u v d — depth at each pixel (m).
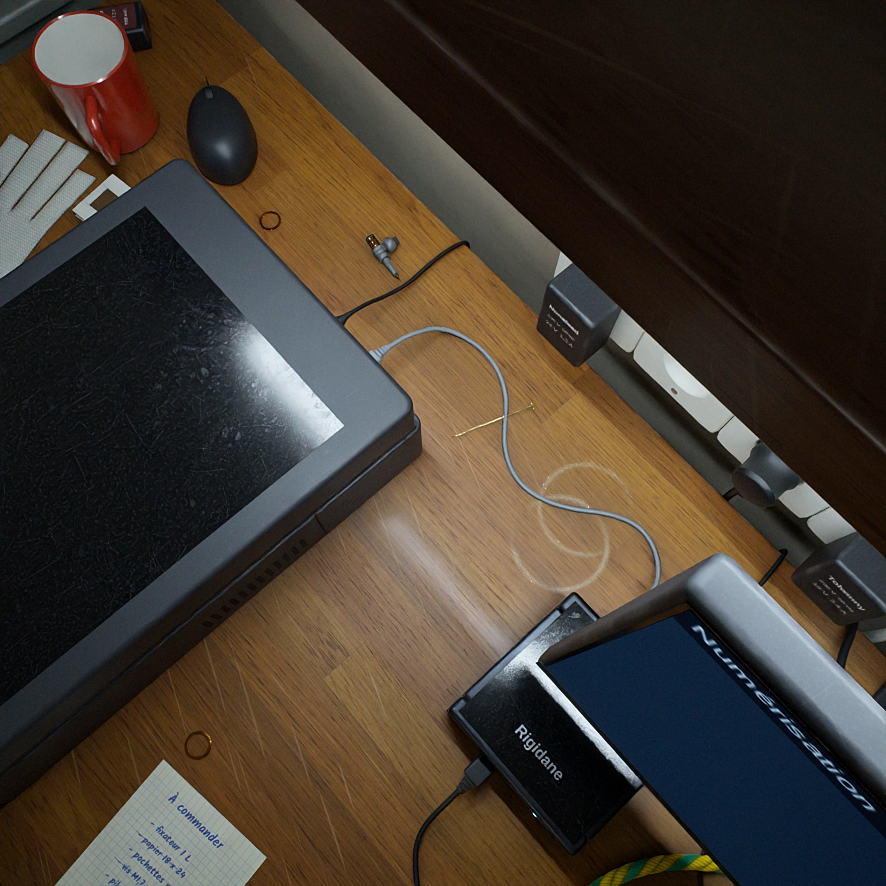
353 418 0.582
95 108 0.706
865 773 0.193
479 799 0.616
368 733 0.630
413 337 0.731
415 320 0.736
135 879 0.599
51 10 0.837
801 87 0.131
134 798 0.615
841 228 0.124
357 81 0.799
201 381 0.590
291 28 0.838
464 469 0.694
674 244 0.123
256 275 0.616
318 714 0.634
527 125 0.130
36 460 0.571
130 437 0.577
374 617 0.657
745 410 0.134
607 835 0.609
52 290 0.611
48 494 0.564
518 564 0.670
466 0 0.136
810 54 0.133
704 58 0.133
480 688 0.595
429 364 0.723
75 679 0.528
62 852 0.604
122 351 0.597
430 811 0.614
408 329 0.733
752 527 0.681
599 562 0.671
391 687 0.641
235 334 0.601
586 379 0.720
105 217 0.631
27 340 0.599
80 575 0.548
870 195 0.125
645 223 0.124
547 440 0.702
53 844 0.606
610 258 0.136
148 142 0.792
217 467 0.571
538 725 0.587
